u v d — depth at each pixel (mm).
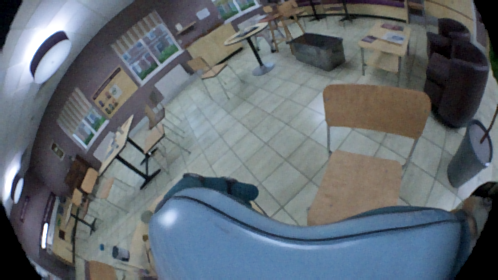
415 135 375
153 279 274
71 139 2786
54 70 1125
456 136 500
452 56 460
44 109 1828
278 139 1557
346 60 1887
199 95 3308
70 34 1281
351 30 2447
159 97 4069
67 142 2703
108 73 2993
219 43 3832
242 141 1770
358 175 597
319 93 1715
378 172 548
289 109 1769
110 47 2749
